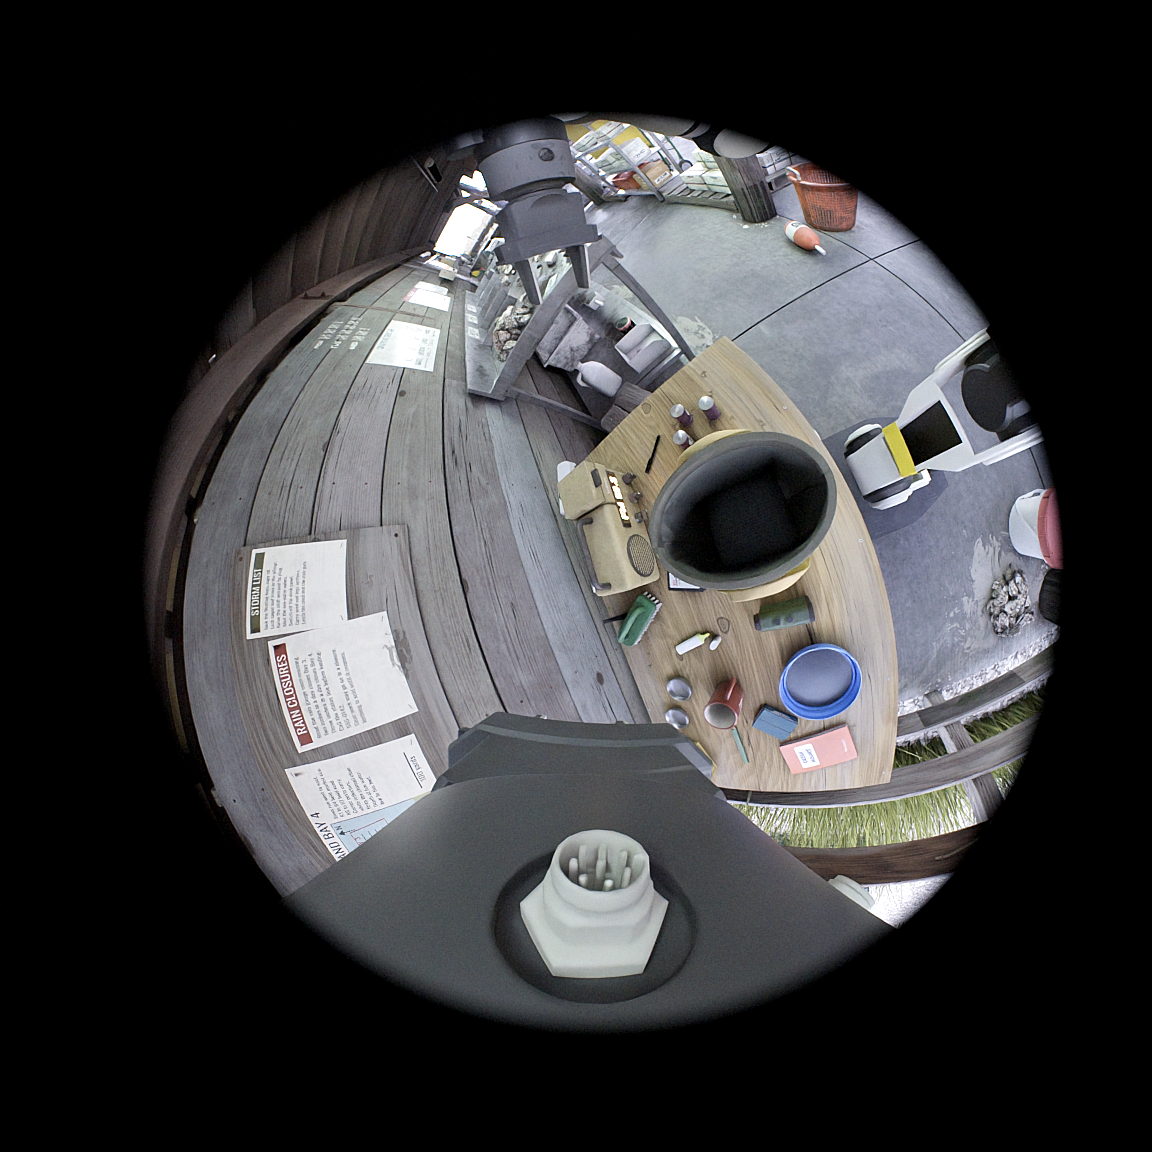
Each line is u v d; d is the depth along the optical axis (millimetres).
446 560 483
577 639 662
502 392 738
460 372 702
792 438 172
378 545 364
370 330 380
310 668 193
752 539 396
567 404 1213
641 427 528
